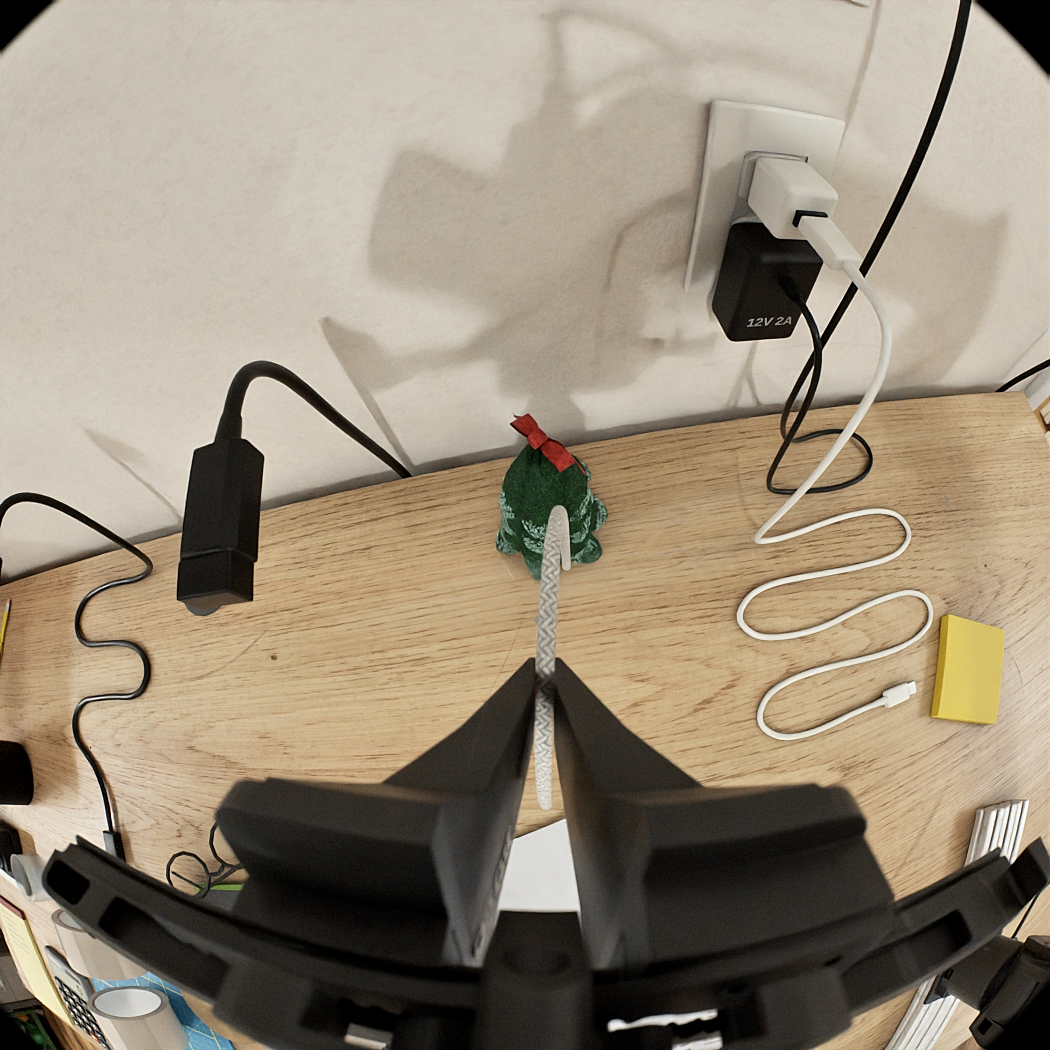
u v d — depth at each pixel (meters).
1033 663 0.227
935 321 0.248
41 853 0.261
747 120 0.129
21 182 0.078
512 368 0.282
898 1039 0.118
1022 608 0.245
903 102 0.100
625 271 0.218
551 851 0.248
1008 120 0.073
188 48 0.072
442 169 0.154
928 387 0.337
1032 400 0.333
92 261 0.136
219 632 0.328
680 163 0.158
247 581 0.126
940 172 0.130
